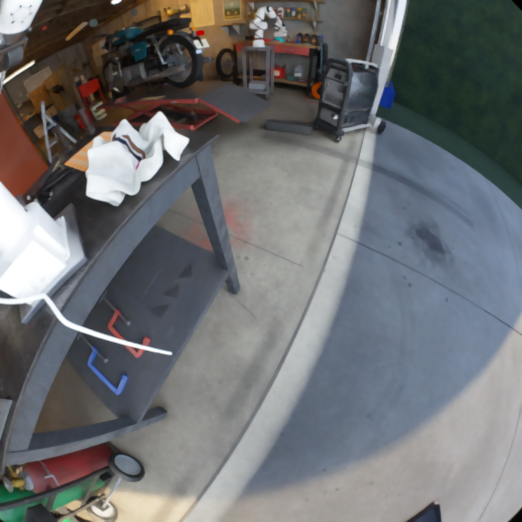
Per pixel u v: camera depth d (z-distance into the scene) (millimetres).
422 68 2175
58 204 329
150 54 1392
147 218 344
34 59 1767
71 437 261
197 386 886
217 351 977
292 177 1594
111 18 2172
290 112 2307
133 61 1520
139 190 321
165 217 1416
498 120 1726
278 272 1187
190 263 881
